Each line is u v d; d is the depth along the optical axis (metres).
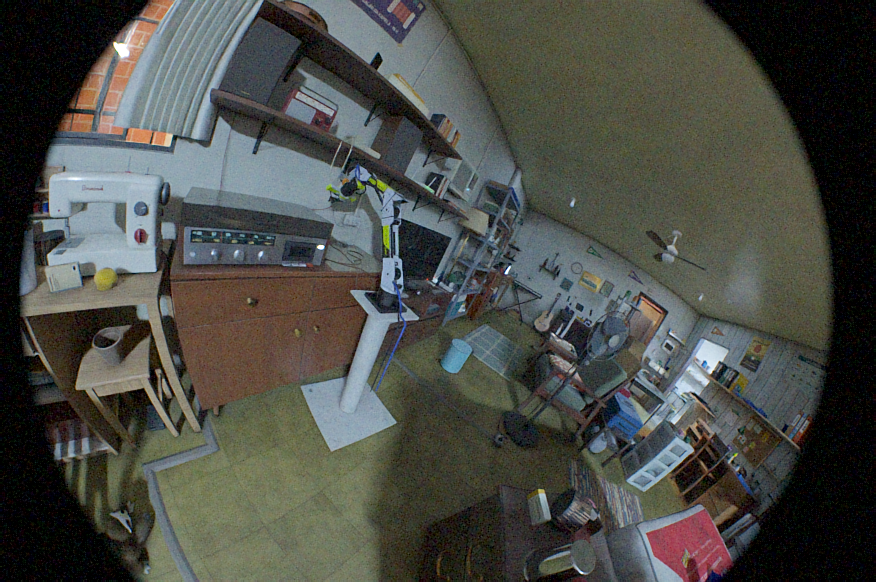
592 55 0.518
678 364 2.632
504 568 0.225
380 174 1.233
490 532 0.356
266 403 0.873
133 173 0.184
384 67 0.755
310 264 0.746
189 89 0.233
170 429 0.398
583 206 2.725
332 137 0.680
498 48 0.818
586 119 1.083
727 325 1.568
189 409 0.468
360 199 1.227
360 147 0.809
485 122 1.660
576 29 0.411
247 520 0.363
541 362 2.044
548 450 1.349
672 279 2.470
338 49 0.433
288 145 0.720
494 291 3.412
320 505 0.575
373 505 0.672
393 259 0.811
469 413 1.502
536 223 4.523
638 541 0.186
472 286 3.041
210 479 0.401
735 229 0.613
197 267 0.411
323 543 0.432
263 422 0.775
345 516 0.576
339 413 1.054
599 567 0.184
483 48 0.867
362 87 0.719
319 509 0.557
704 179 0.630
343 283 0.903
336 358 1.141
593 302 3.967
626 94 0.620
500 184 2.269
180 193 0.449
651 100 0.520
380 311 0.796
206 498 0.328
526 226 4.659
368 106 0.872
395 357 1.773
